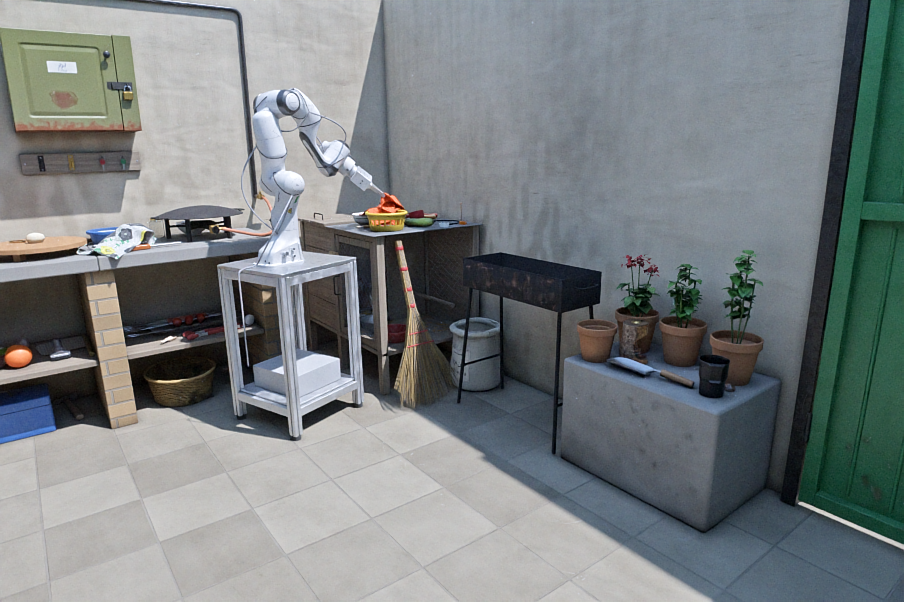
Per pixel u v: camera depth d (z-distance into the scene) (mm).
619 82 2277
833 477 1858
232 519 1927
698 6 1974
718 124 1989
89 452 2367
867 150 1611
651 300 2325
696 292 2015
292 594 1593
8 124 2536
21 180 2606
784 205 1860
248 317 2973
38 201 2660
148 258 2499
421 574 1666
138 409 2771
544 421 2603
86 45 2517
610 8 2252
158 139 2916
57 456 2336
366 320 3255
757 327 1996
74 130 2559
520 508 1971
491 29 2795
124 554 1754
